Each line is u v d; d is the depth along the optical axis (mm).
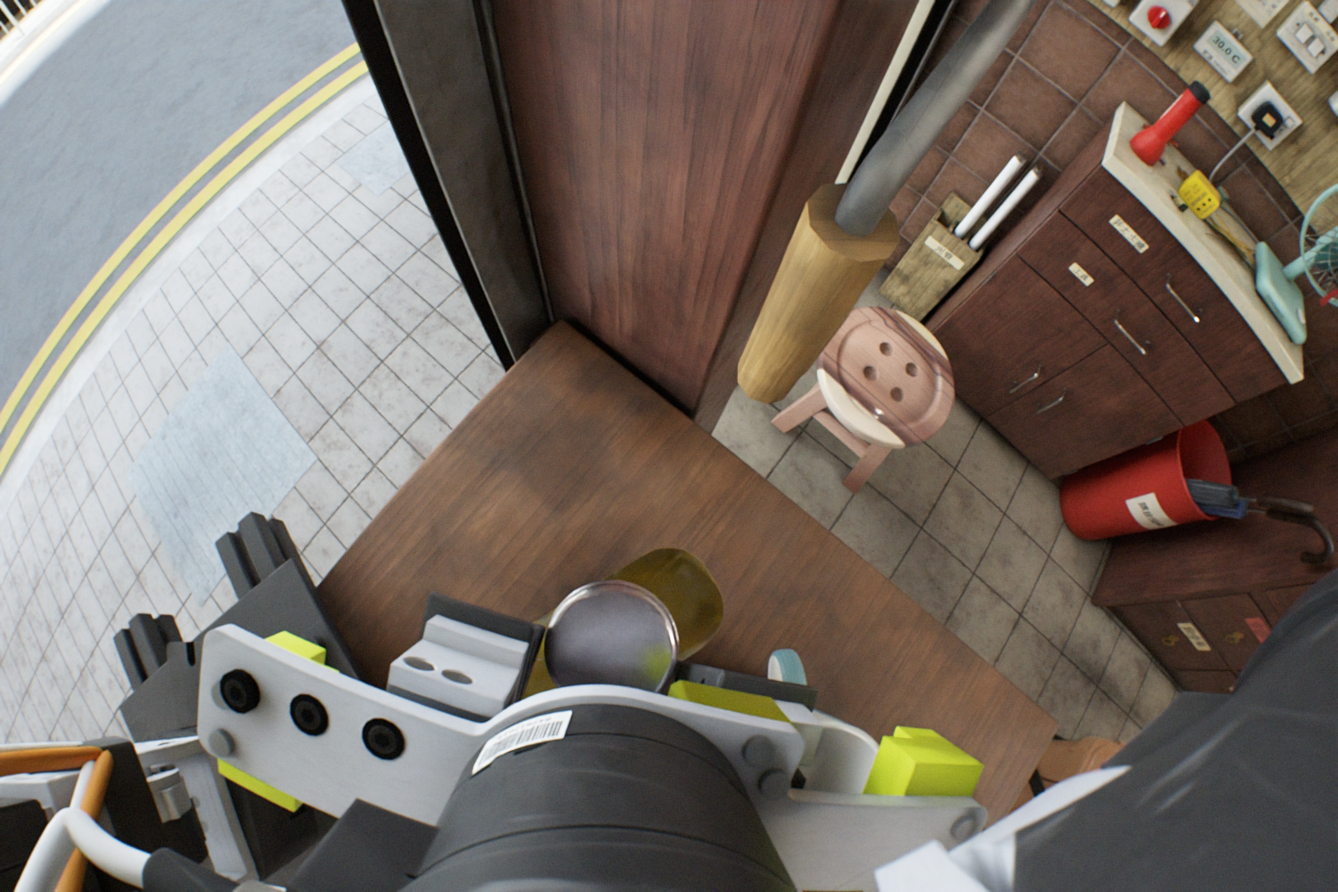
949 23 790
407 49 157
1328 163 384
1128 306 758
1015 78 789
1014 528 1301
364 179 1485
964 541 1282
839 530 1269
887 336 1092
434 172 254
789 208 195
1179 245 599
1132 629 1215
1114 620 1240
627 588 154
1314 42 271
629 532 343
